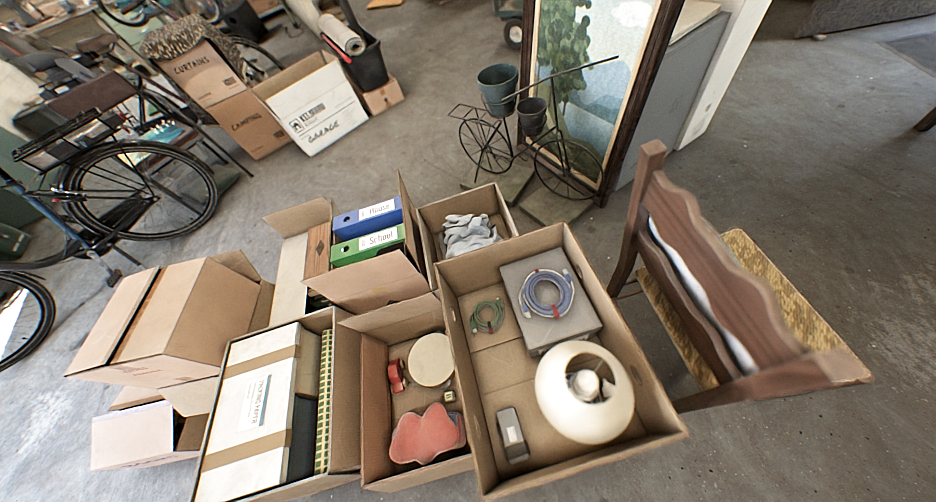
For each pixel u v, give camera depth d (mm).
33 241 2657
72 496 1361
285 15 5145
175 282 1051
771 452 993
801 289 1244
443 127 2389
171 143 2065
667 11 975
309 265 1309
